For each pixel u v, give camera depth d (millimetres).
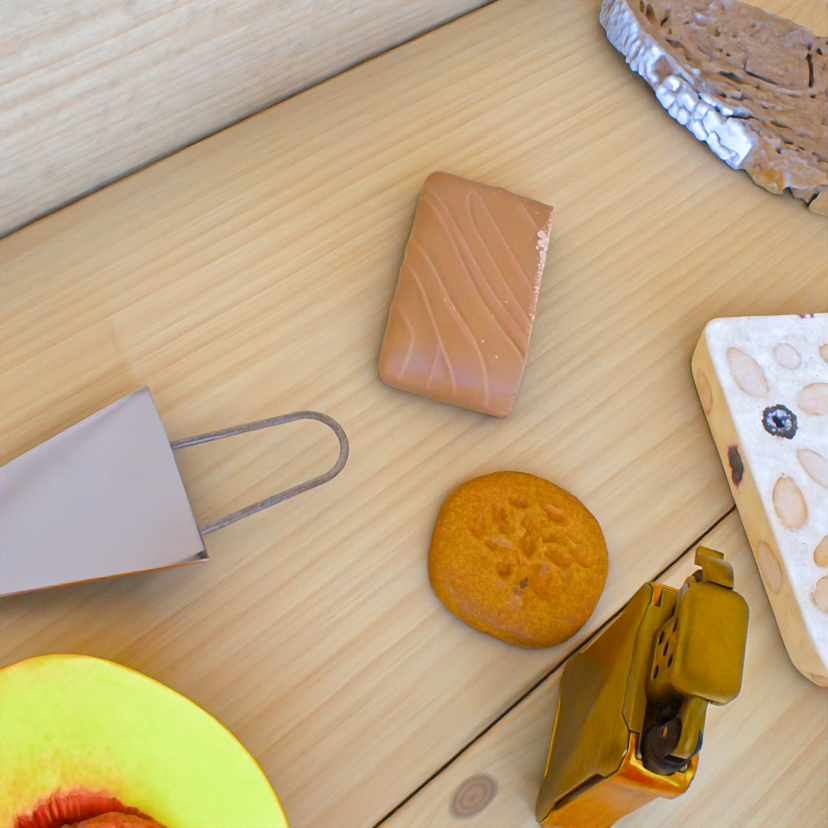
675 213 331
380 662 247
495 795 238
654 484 283
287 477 265
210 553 252
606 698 213
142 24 263
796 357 294
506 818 236
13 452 254
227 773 197
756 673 263
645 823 241
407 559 260
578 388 293
